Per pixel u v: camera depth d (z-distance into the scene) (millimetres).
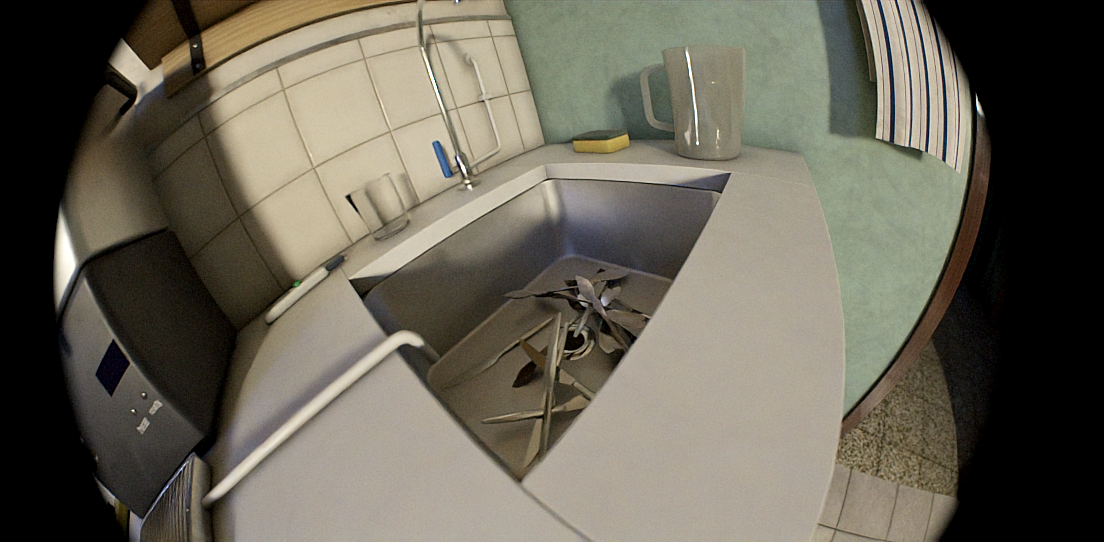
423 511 85
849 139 215
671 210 372
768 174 252
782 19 183
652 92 428
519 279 521
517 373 379
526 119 619
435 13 381
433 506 87
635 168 373
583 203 484
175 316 130
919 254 166
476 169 567
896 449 300
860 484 335
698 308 136
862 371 338
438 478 97
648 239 432
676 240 395
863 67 125
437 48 411
